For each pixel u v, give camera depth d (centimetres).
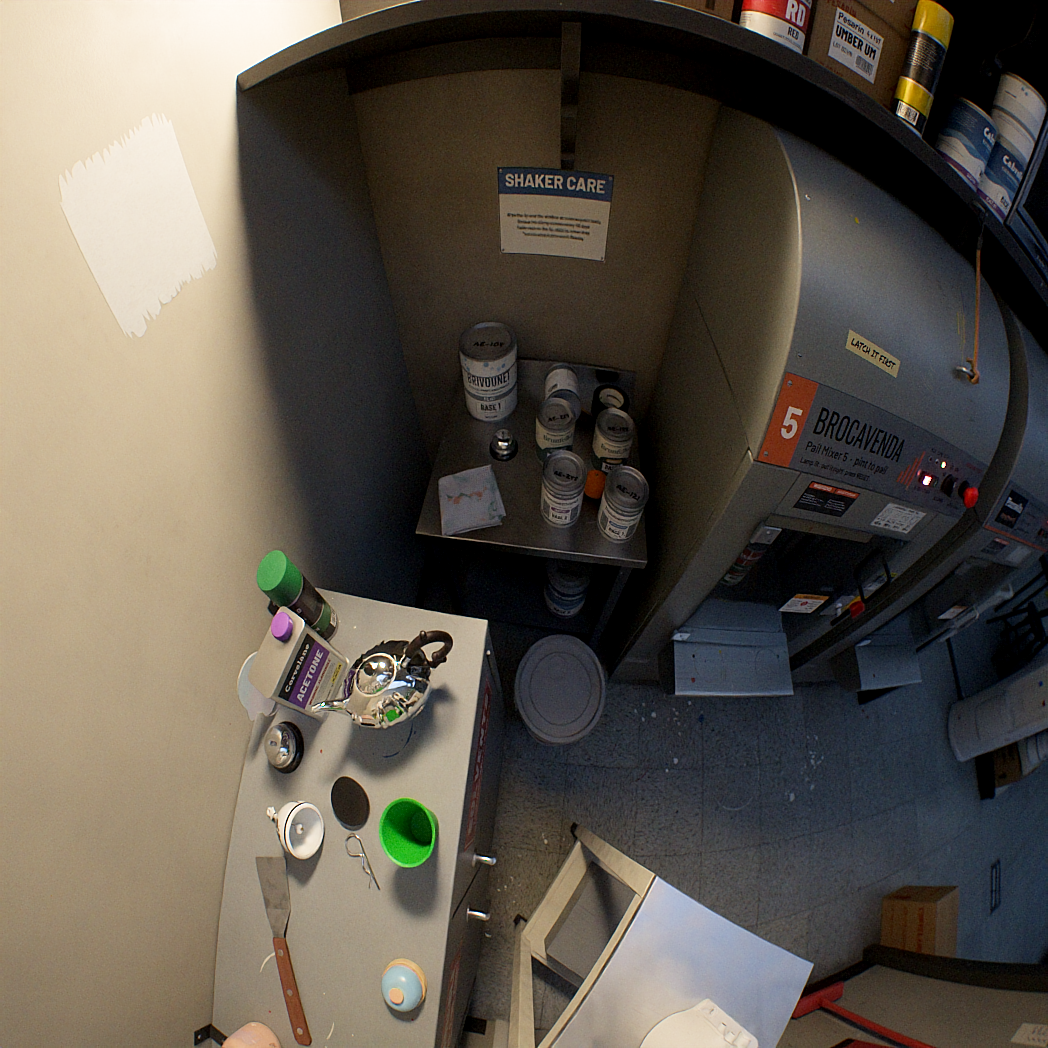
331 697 58.3
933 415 35.7
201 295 36.8
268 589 47.5
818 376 39.1
